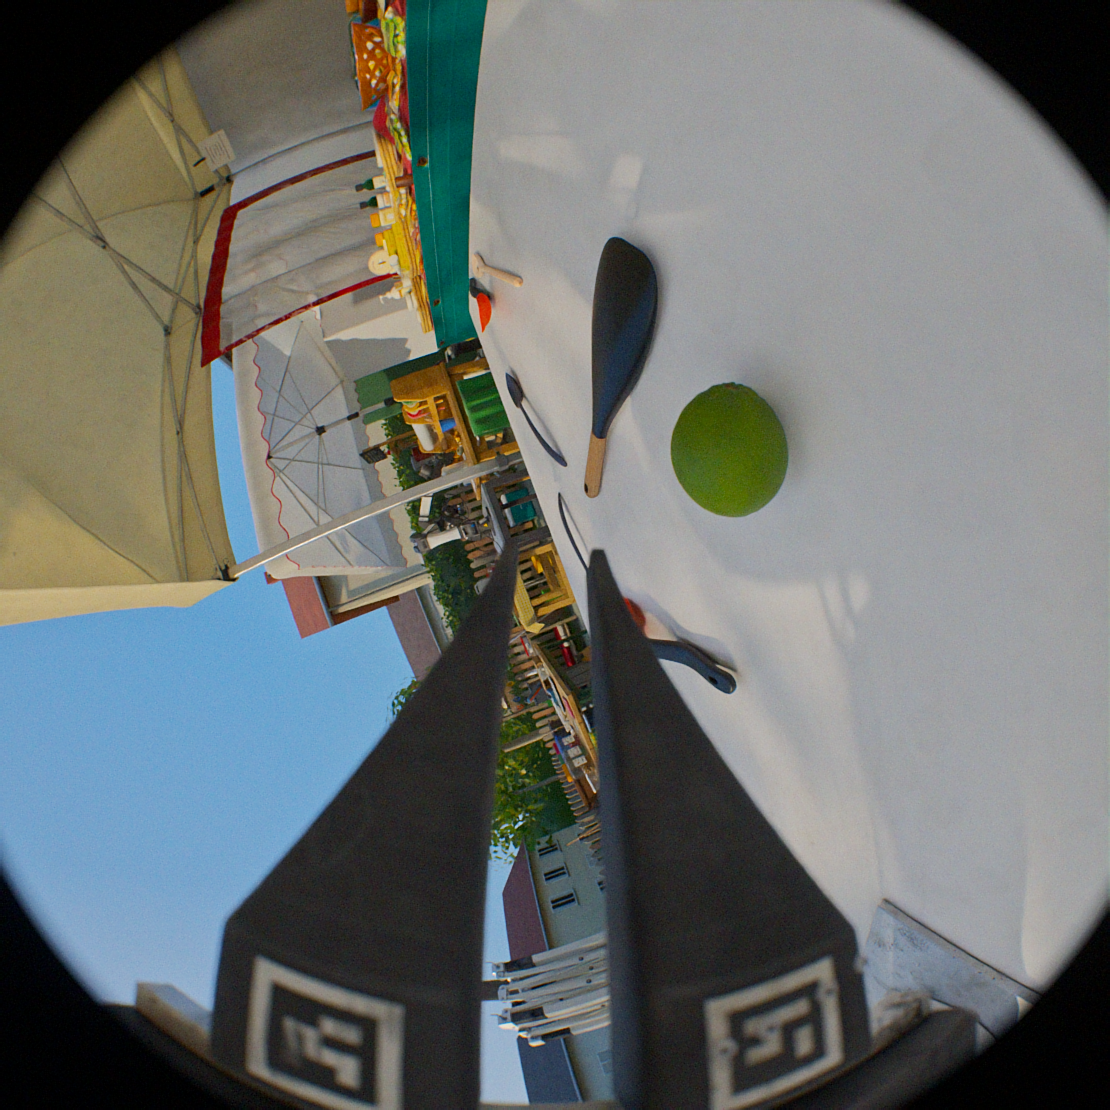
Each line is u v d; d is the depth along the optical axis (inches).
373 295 75.15
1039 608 2.52
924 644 4.90
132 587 23.86
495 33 5.49
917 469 4.31
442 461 84.06
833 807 8.19
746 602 10.45
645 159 5.96
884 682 6.02
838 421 5.53
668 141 5.04
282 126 36.91
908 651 5.30
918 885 4.54
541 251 13.54
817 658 8.05
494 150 12.22
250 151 38.37
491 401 61.80
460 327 47.70
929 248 2.39
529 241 14.11
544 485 30.00
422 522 86.17
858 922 6.71
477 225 19.94
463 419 64.44
